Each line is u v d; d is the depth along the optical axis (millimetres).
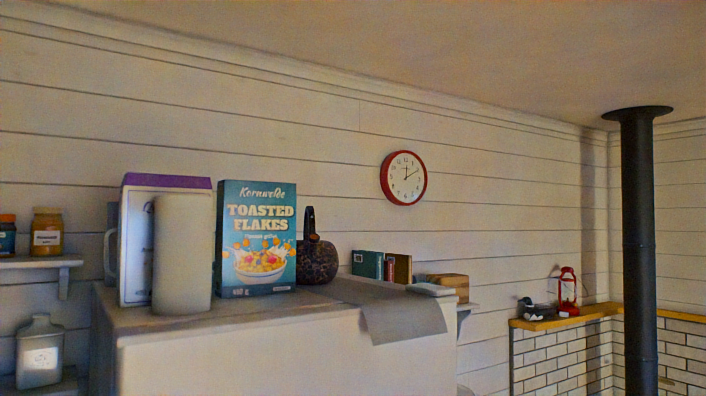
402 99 1998
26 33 1239
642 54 1601
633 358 2350
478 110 2265
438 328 1009
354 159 1842
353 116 1846
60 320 1261
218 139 1529
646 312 2330
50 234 1169
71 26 1291
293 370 849
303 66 1706
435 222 2087
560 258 2645
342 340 912
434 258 2076
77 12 1291
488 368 2259
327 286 1210
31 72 1243
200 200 870
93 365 1113
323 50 1592
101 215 1326
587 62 1686
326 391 887
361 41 1509
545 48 1555
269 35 1467
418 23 1368
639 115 2370
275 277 1092
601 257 2905
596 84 1953
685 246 2593
